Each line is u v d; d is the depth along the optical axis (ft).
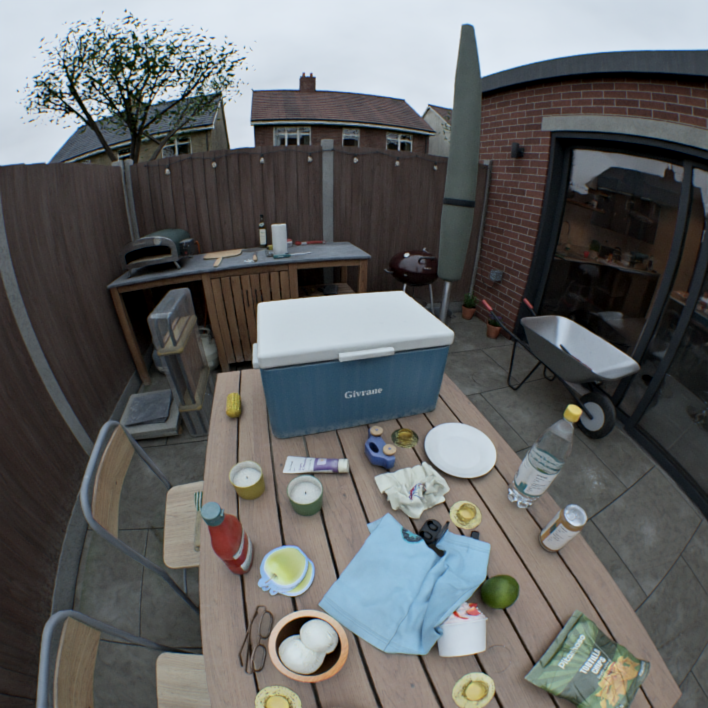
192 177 6.758
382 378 2.615
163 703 1.095
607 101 3.839
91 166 4.330
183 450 5.425
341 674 1.118
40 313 3.318
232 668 1.081
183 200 7.022
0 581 1.268
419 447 2.641
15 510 2.092
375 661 1.188
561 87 4.850
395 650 1.218
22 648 0.948
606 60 2.953
